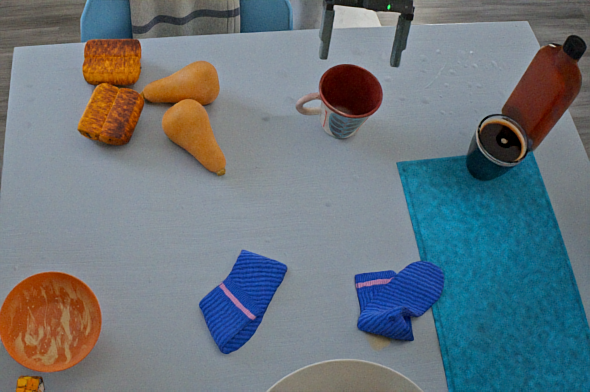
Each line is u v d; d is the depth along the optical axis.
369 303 0.777
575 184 0.867
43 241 0.849
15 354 0.714
